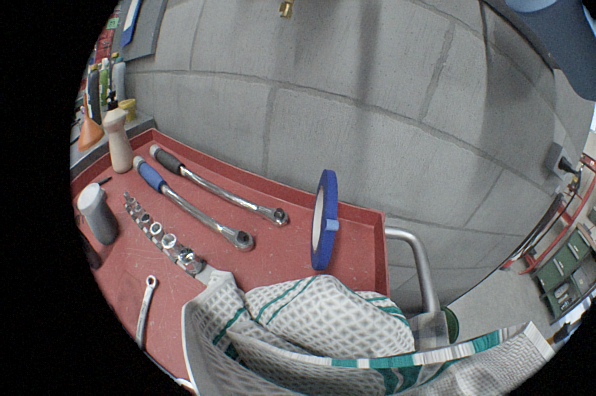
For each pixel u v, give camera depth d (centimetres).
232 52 22.1
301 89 25.4
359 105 26.1
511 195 31.2
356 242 25.4
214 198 22.7
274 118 27.7
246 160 31.9
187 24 17.6
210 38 20.3
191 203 19.4
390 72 23.1
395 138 27.7
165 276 8.5
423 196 32.5
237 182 27.9
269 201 27.2
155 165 20.5
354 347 7.1
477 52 19.3
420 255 22.0
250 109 27.1
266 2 18.0
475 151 27.5
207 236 16.7
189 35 19.1
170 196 16.5
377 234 26.3
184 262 10.0
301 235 23.5
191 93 25.5
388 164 30.1
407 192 32.4
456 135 26.5
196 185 22.9
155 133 24.8
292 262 19.1
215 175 27.1
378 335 7.5
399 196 33.0
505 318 58.2
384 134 27.5
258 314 10.1
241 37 20.9
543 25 6.0
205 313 6.8
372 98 25.2
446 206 33.5
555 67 14.4
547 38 7.3
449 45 19.8
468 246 40.2
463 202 32.6
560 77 15.5
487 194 31.7
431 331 11.1
